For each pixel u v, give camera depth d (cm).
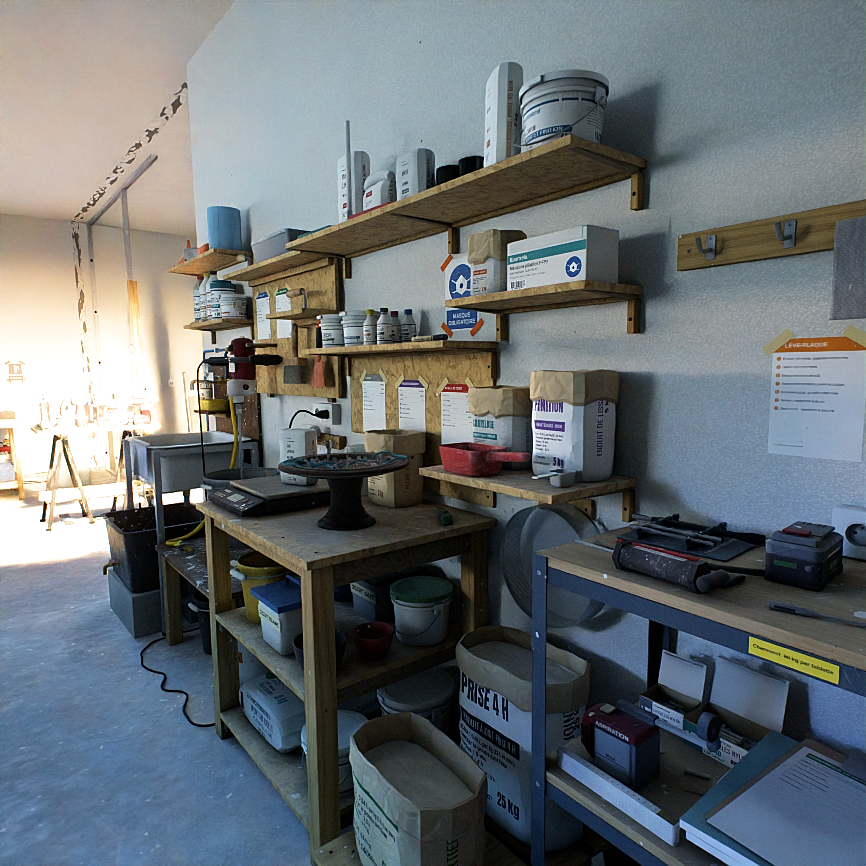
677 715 118.8
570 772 108.1
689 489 127.2
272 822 167.4
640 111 129.3
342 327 210.7
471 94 168.6
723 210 117.3
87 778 186.7
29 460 704.1
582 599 142.4
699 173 120.4
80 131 441.8
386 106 200.0
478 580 173.5
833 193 103.0
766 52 109.4
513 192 145.1
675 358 127.4
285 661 166.0
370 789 125.7
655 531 111.3
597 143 118.4
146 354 770.5
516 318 161.9
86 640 281.1
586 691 136.1
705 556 102.9
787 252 107.5
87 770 190.4
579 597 152.7
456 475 142.0
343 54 217.7
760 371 114.3
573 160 123.0
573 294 129.5
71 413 725.7
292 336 244.3
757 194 112.3
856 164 100.2
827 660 71.6
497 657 151.9
